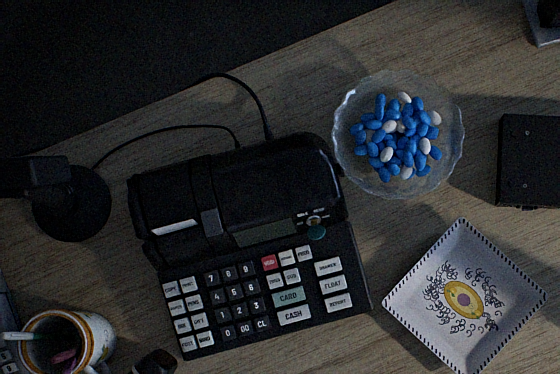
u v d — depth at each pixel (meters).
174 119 0.913
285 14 1.883
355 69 0.916
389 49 0.917
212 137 0.912
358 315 0.903
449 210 0.909
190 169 0.842
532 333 0.903
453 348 0.890
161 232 0.823
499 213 0.909
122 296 0.903
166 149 0.911
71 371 0.773
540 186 0.873
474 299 0.893
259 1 1.884
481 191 0.910
